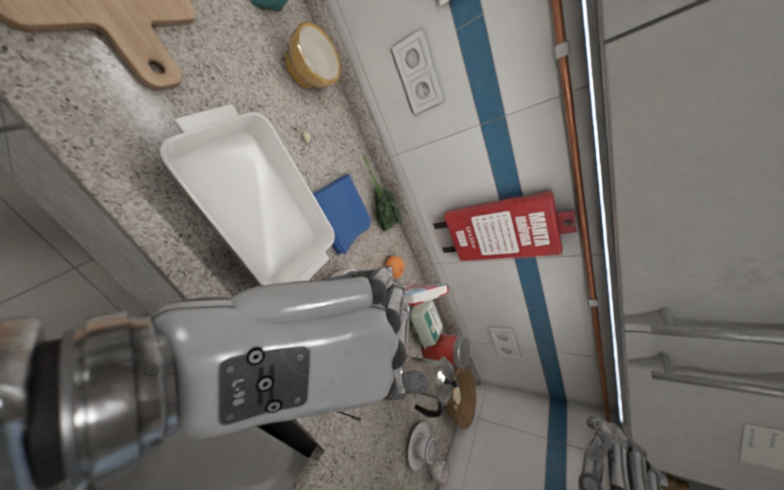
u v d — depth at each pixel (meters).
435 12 0.582
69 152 0.348
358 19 0.659
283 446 0.712
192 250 0.445
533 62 0.552
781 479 0.442
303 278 0.543
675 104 0.269
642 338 0.420
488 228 0.749
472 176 0.741
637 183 0.317
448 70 0.630
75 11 0.351
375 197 0.837
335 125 0.728
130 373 0.099
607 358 0.862
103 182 0.370
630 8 0.249
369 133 0.797
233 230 0.491
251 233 0.517
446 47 0.607
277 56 0.604
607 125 0.321
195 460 0.791
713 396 0.418
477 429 1.098
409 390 0.212
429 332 0.890
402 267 0.836
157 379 0.106
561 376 0.997
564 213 0.652
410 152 0.787
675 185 0.303
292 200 0.591
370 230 0.805
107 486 0.845
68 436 0.089
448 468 0.946
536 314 0.895
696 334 0.338
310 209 0.595
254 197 0.528
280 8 0.603
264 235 0.537
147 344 0.109
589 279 0.694
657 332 0.359
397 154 0.812
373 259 0.804
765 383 0.373
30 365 0.091
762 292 0.319
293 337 0.138
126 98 0.396
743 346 0.360
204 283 0.454
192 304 0.131
